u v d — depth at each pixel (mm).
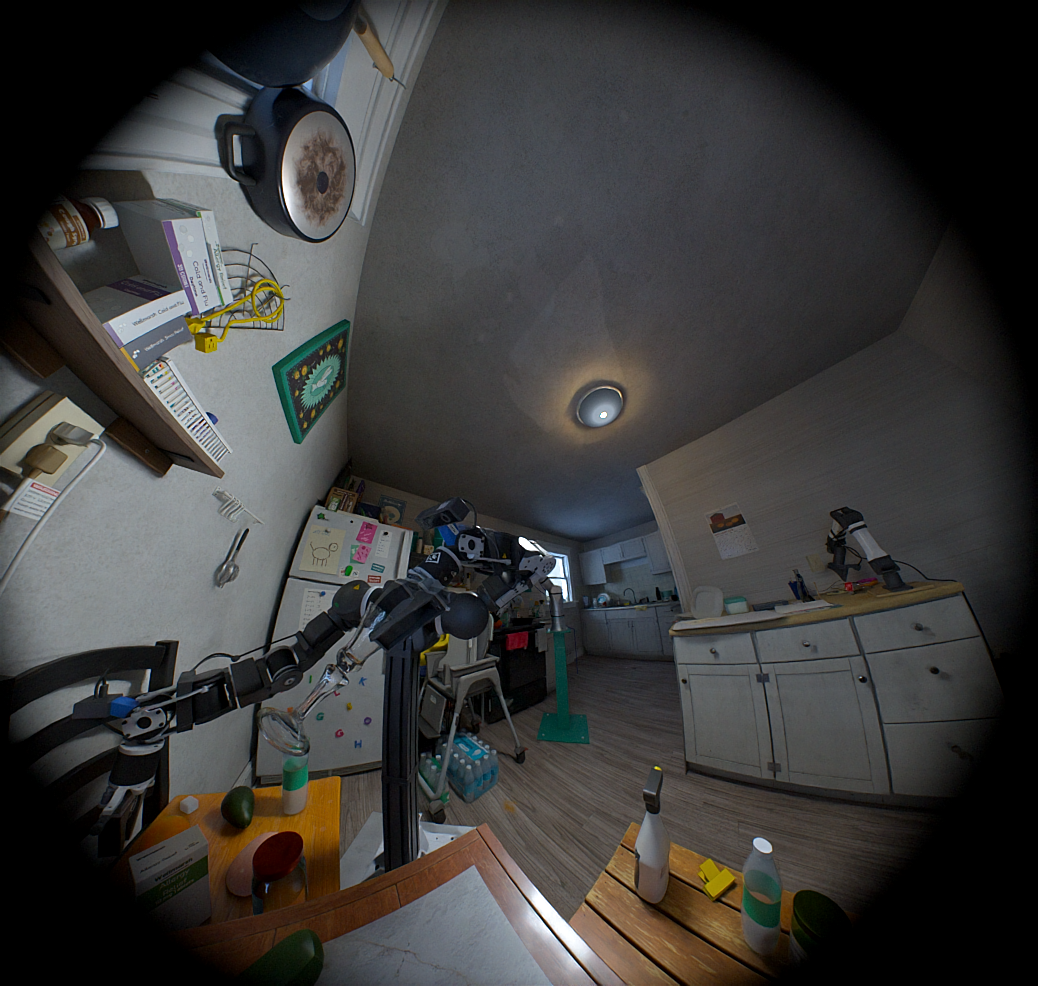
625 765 686
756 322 534
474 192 334
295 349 442
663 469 1664
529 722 1287
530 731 1162
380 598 251
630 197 300
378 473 1919
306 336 462
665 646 2127
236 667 180
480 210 387
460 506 270
